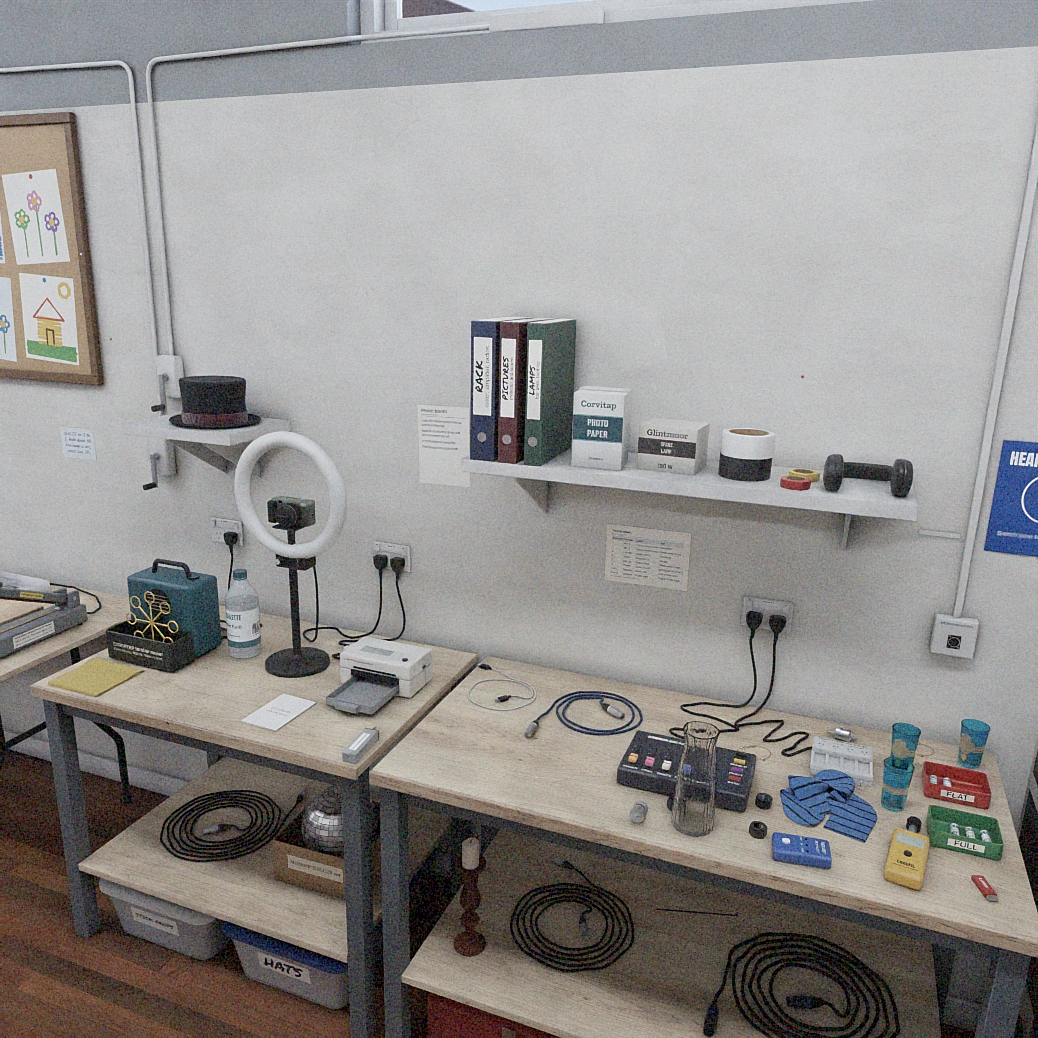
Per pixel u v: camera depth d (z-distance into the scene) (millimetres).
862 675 2017
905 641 1962
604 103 1916
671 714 2069
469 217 2095
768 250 1866
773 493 1732
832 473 1710
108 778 3088
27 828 2804
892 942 2075
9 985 2192
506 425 1912
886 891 1482
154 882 2221
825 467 1733
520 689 2177
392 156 2130
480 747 1905
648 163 1913
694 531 2081
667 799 1702
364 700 2072
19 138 2528
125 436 2677
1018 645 1876
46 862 2646
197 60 2263
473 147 2049
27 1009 2122
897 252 1777
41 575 2974
